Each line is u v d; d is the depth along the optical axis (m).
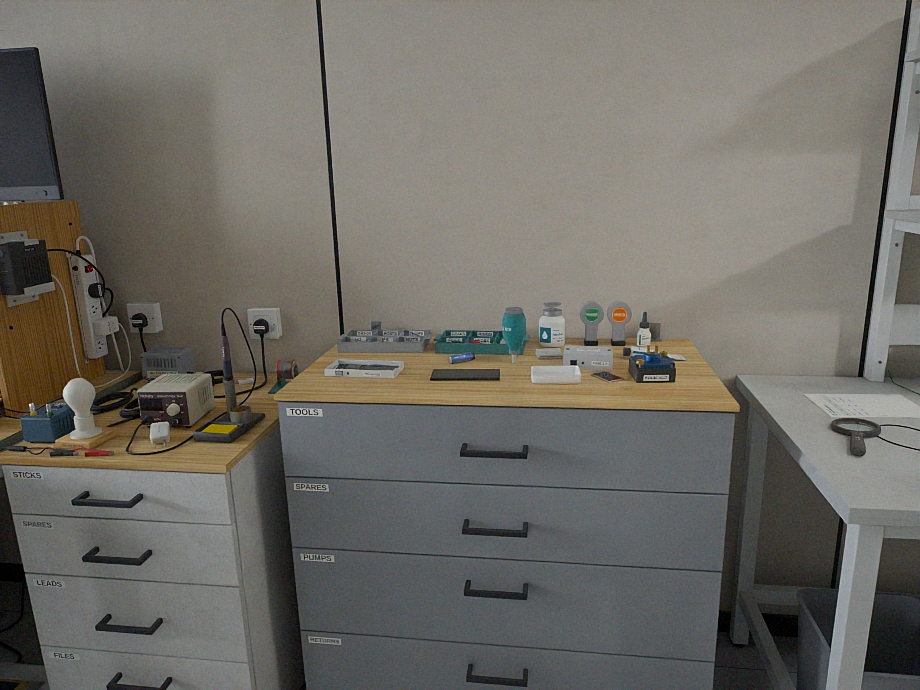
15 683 1.621
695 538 1.293
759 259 1.639
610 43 1.567
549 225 1.693
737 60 1.537
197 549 1.355
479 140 1.666
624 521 1.306
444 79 1.642
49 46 1.766
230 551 1.344
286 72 1.693
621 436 1.263
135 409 1.550
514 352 1.501
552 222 1.690
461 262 1.750
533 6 1.571
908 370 1.654
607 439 1.268
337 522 1.402
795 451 1.286
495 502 1.336
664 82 1.571
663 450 1.258
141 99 1.766
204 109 1.748
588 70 1.589
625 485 1.287
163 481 1.326
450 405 1.303
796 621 1.854
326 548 1.428
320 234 1.787
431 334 1.695
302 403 1.344
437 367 1.499
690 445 1.248
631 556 1.322
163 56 1.729
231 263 1.845
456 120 1.662
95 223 1.875
